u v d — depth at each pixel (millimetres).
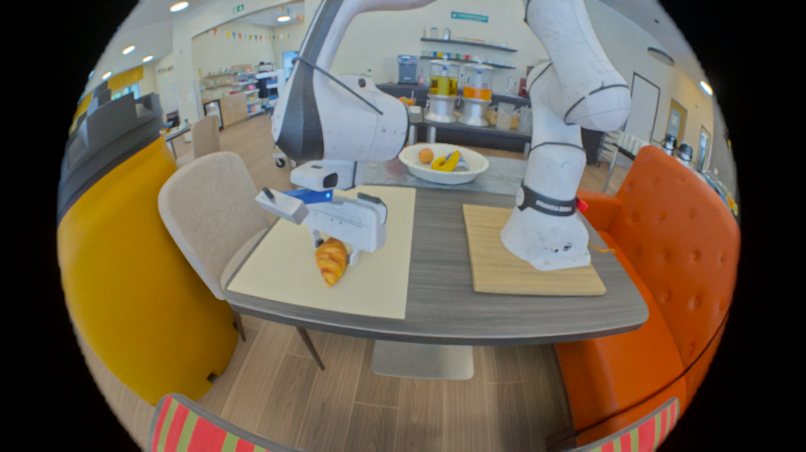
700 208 503
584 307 379
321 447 677
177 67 3580
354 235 416
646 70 2708
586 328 341
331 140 264
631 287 406
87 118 198
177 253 680
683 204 616
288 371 936
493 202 703
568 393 620
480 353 1050
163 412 175
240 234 922
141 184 499
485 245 511
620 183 3103
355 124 267
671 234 676
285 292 405
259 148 3693
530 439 676
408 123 309
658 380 399
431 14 3117
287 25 6810
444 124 1624
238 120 5898
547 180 395
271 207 317
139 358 465
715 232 391
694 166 3364
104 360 327
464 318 378
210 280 733
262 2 2982
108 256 373
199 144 2004
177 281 665
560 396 814
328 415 794
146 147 524
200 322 767
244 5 2972
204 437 175
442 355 1038
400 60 3233
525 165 1003
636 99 3153
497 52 3341
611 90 225
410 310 391
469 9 2987
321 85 236
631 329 337
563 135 378
